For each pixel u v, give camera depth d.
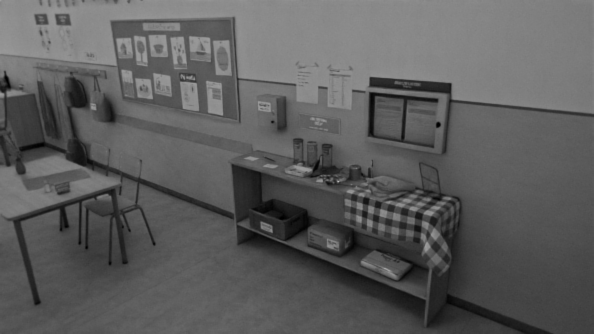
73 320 2.921
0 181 3.461
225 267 3.509
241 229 3.842
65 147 6.552
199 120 4.277
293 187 3.693
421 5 2.600
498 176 2.578
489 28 2.397
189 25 3.981
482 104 2.527
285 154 3.650
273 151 3.732
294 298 3.105
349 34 2.962
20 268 3.551
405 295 3.114
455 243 2.870
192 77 4.152
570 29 2.163
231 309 3.001
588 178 2.284
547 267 2.536
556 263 2.499
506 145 2.502
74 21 5.351
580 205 2.342
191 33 3.993
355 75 3.017
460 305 2.961
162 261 3.614
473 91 2.540
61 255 3.737
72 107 5.685
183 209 4.595
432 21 2.584
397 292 3.149
